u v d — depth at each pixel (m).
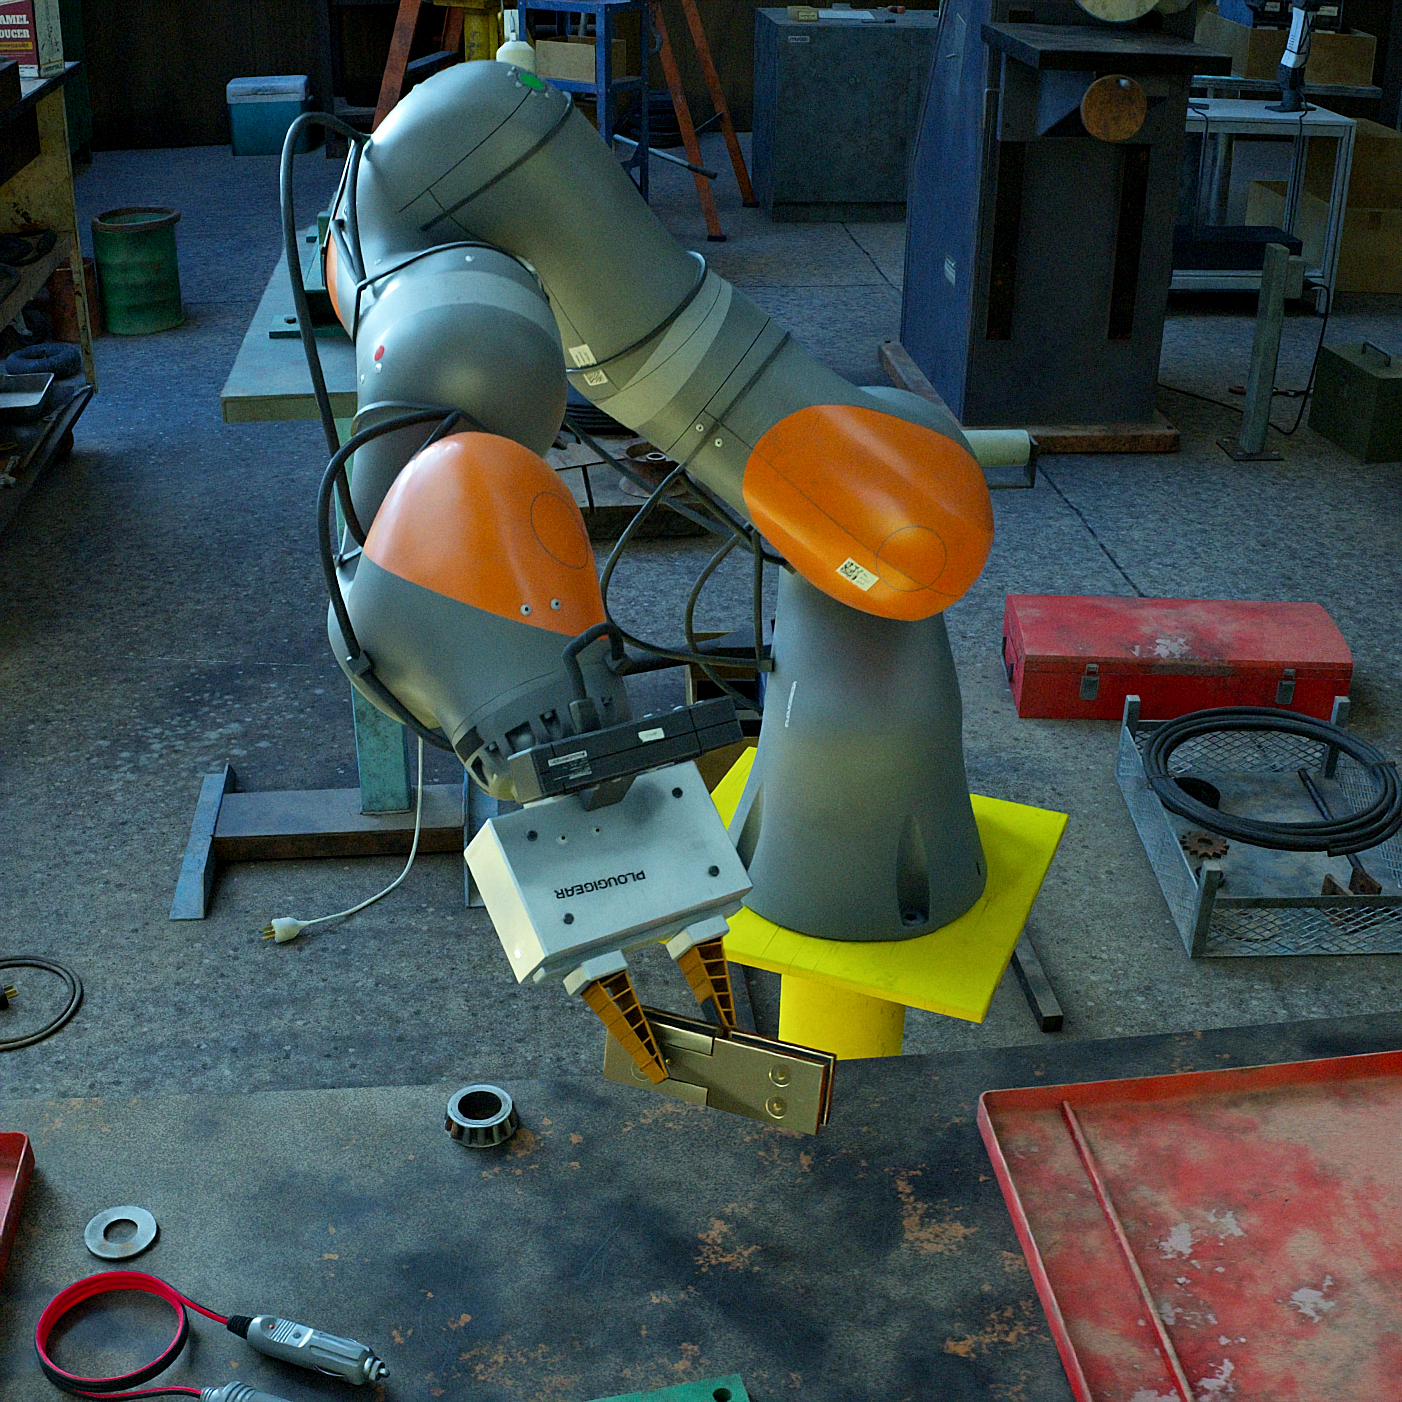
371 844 2.773
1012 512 4.112
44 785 2.967
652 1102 1.038
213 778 2.988
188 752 3.076
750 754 1.761
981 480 1.355
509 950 0.937
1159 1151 0.995
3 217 4.238
